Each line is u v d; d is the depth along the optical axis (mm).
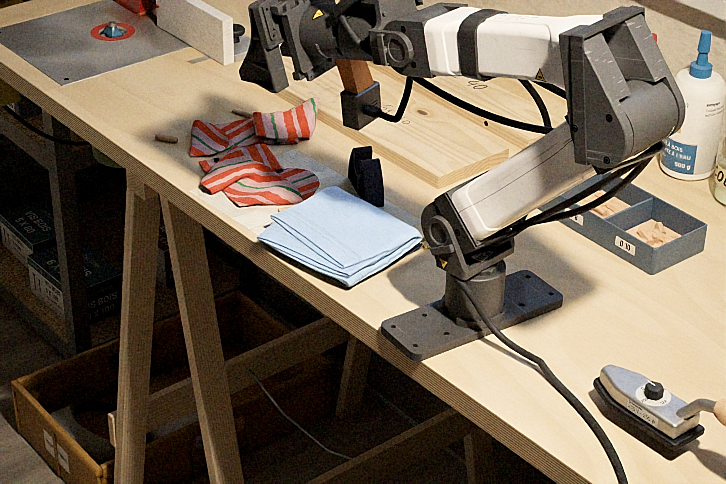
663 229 1757
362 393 2739
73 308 2741
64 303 2758
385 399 2783
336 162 1914
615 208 1797
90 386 2752
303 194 1839
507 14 1437
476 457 2456
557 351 1574
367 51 1538
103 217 3207
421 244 1733
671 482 1401
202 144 1935
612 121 1319
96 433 2694
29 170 3332
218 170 1858
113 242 3123
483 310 1559
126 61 2160
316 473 2622
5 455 2652
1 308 3038
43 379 2670
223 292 2972
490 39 1419
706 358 1566
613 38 1367
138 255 2112
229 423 2116
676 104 1361
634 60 1359
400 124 1965
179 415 2439
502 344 1583
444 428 2365
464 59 1448
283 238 1719
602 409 1492
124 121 2002
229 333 2918
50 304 2909
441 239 1553
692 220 1740
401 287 1673
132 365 2253
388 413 2765
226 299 2868
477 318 1586
